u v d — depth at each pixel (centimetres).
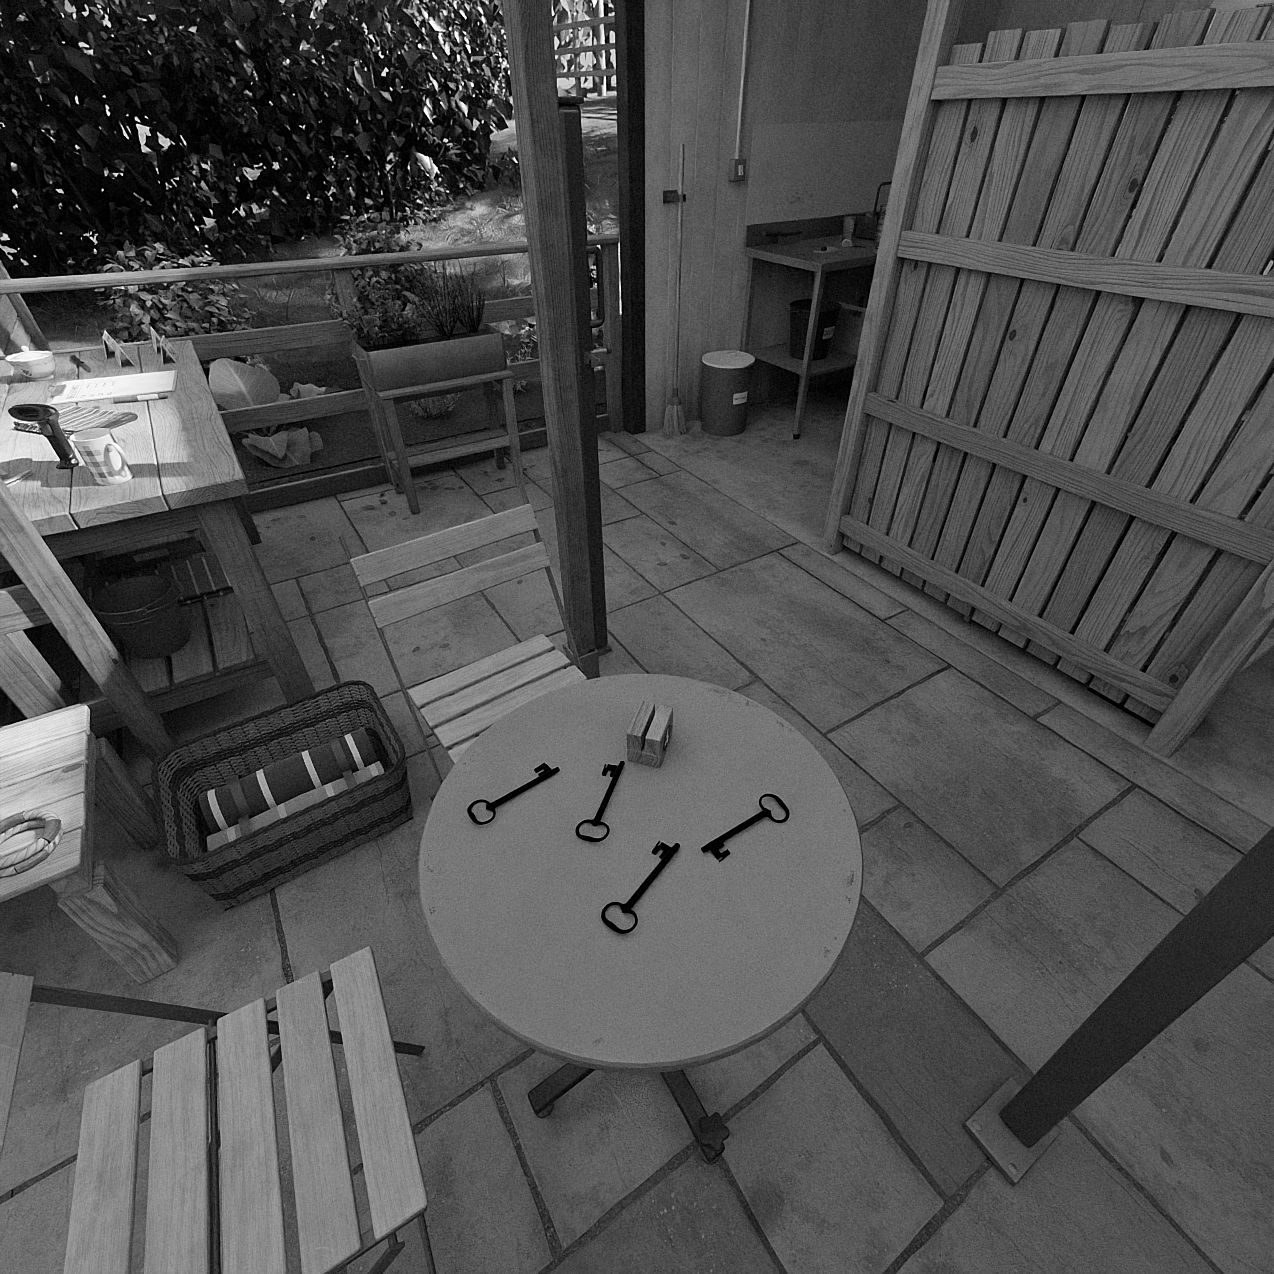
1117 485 181.3
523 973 75.1
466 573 141.0
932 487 233.7
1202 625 178.8
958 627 243.0
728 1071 131.4
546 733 103.9
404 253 289.5
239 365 396.1
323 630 242.5
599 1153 121.5
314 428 410.0
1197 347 160.6
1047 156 173.5
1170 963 84.6
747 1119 125.5
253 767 180.3
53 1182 120.0
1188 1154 122.5
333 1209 80.1
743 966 75.7
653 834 89.3
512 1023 71.0
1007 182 183.0
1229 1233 114.6
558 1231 113.5
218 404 369.4
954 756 194.8
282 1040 94.1
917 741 199.3
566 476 169.6
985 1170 120.4
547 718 106.5
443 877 84.5
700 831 89.7
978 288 198.3
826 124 354.1
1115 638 201.3
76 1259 77.4
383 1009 97.1
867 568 274.6
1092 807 180.8
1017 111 176.0
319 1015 96.5
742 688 218.3
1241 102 142.5
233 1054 92.8
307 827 155.4
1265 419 154.8
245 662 190.5
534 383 479.4
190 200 571.5
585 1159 120.8
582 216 148.6
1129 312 169.4
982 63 176.5
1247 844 172.3
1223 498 165.9
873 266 418.3
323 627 243.9
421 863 86.0
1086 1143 123.3
